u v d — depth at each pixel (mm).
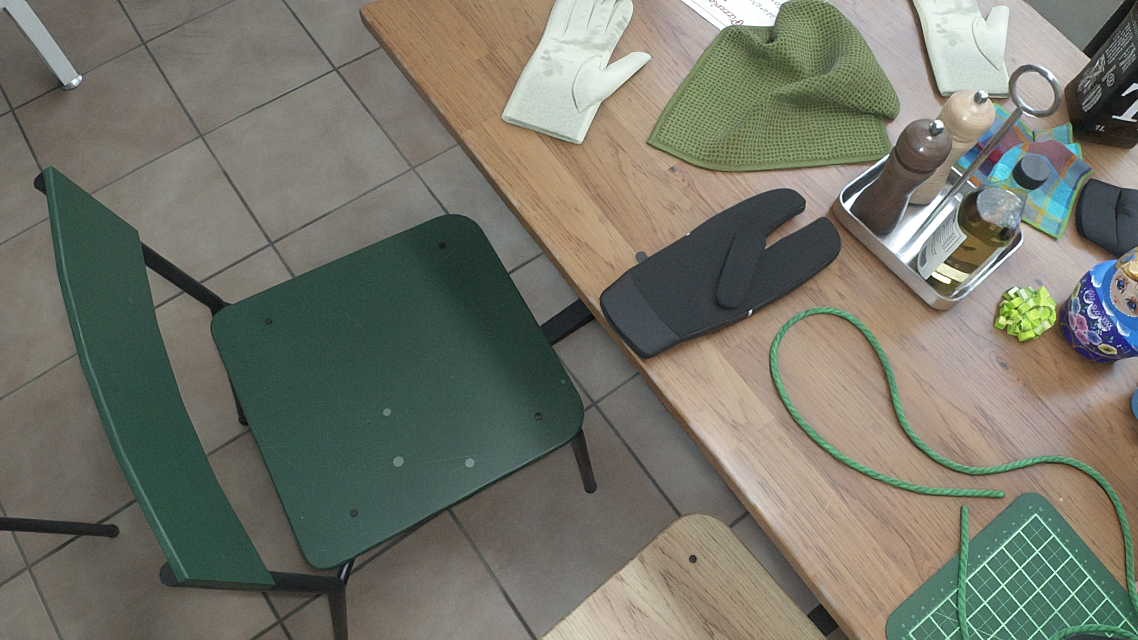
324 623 1376
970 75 981
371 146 1793
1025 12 1055
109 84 1824
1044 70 662
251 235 1681
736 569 1015
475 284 1161
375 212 1723
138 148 1755
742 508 1504
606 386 1588
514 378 1104
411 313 1135
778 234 883
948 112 791
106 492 1442
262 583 771
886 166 814
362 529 1008
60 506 1424
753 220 862
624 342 797
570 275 849
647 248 866
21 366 1529
